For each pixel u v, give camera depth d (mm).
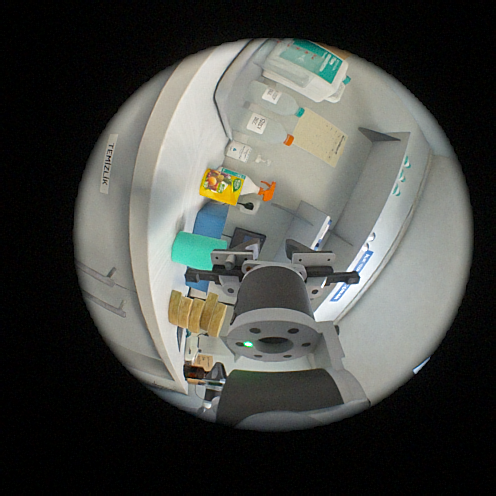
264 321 64
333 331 69
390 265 1243
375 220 637
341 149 699
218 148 367
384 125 662
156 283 176
